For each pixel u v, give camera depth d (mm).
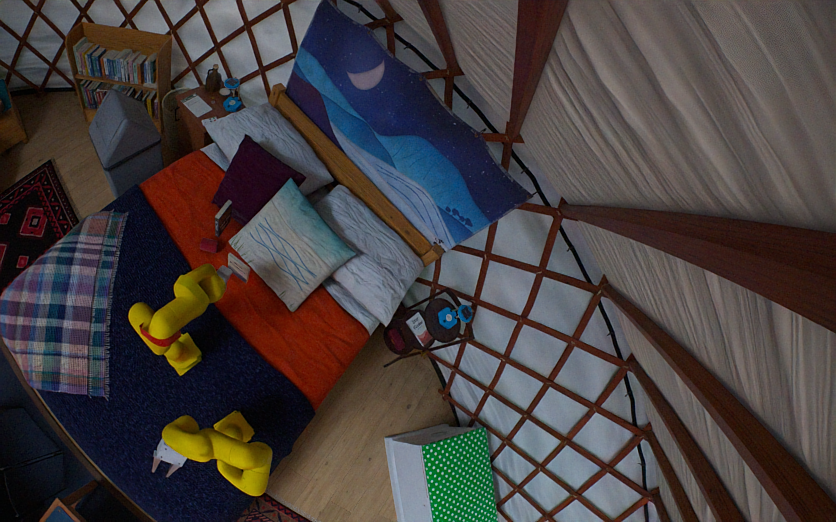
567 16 227
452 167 1386
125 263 900
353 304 1560
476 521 1531
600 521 1244
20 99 770
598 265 1294
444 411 2326
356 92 1340
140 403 770
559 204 1275
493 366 1941
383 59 1184
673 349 482
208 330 1069
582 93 323
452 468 1614
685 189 234
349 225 1488
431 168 1434
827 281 62
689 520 469
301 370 1268
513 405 1800
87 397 621
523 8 227
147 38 1069
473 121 1354
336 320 1469
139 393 782
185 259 1103
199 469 816
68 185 1084
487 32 487
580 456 1466
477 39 581
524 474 1779
